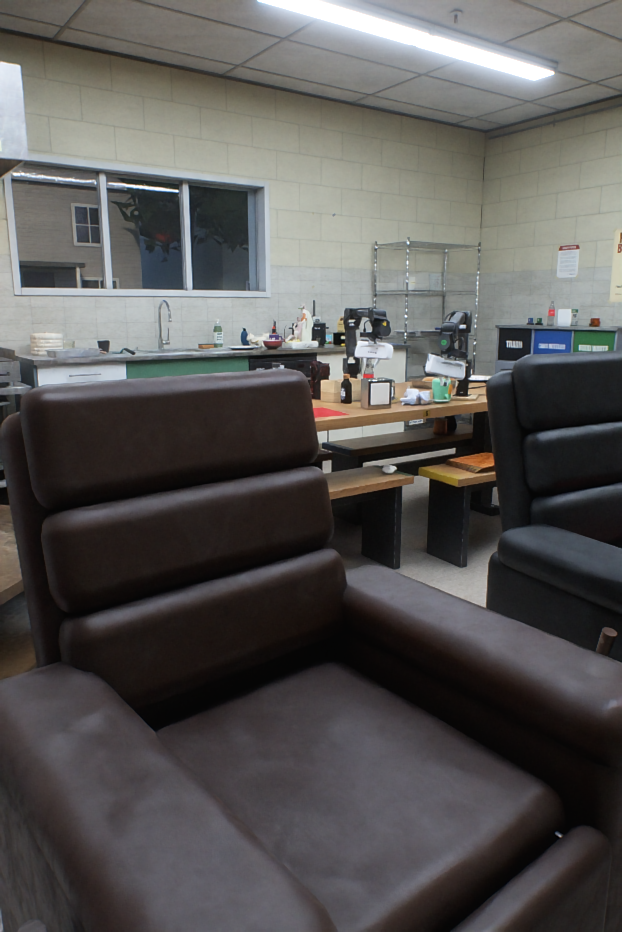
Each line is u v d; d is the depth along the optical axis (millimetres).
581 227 6036
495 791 1058
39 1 3884
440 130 6414
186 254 5311
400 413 3078
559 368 1915
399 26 4068
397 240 6360
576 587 1630
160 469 1248
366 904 858
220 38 4421
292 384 1445
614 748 1011
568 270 6192
